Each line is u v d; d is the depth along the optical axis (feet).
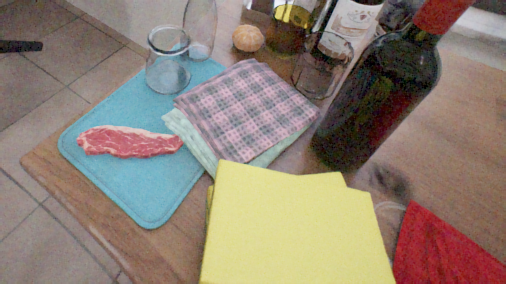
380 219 1.390
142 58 5.177
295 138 1.567
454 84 2.037
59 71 4.802
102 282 3.138
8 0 5.824
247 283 0.791
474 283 1.268
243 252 0.831
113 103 1.617
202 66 1.869
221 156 1.399
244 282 0.791
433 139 1.718
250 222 0.881
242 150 1.418
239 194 0.929
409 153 1.637
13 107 4.300
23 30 5.330
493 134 1.801
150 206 1.293
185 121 1.516
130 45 5.360
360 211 0.942
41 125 4.153
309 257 0.844
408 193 1.489
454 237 1.349
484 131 1.806
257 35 1.955
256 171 0.984
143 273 1.160
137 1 4.774
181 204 1.325
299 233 0.878
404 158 1.612
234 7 2.360
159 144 1.449
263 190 0.945
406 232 1.346
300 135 1.628
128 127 1.495
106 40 5.381
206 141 1.453
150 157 1.436
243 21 2.250
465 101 1.945
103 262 3.227
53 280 3.142
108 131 1.470
